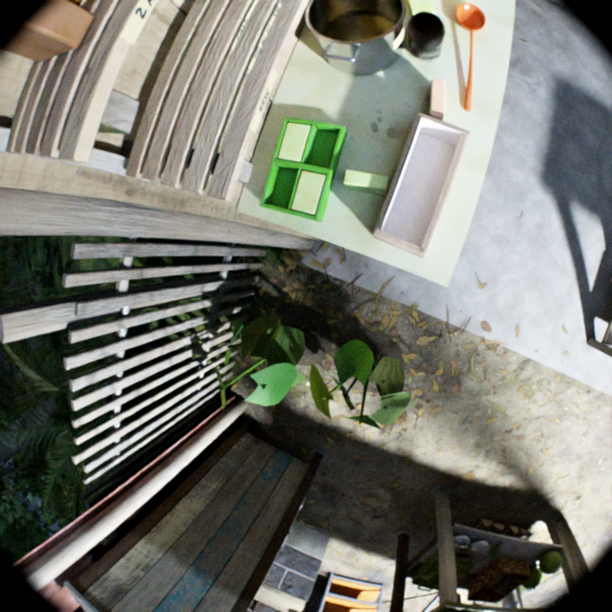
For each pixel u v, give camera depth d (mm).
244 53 252
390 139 560
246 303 1630
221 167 278
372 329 1509
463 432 1420
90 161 280
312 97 595
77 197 341
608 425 1100
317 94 590
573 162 1040
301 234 1219
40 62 139
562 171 1074
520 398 1298
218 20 259
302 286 1595
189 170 290
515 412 1313
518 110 1098
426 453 1501
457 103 501
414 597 1662
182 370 1228
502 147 1169
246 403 1803
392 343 1482
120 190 373
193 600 654
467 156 516
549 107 1028
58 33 94
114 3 106
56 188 273
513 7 388
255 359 1752
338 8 485
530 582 926
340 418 1635
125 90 297
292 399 1713
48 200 295
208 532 966
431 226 495
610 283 1051
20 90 168
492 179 1215
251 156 659
